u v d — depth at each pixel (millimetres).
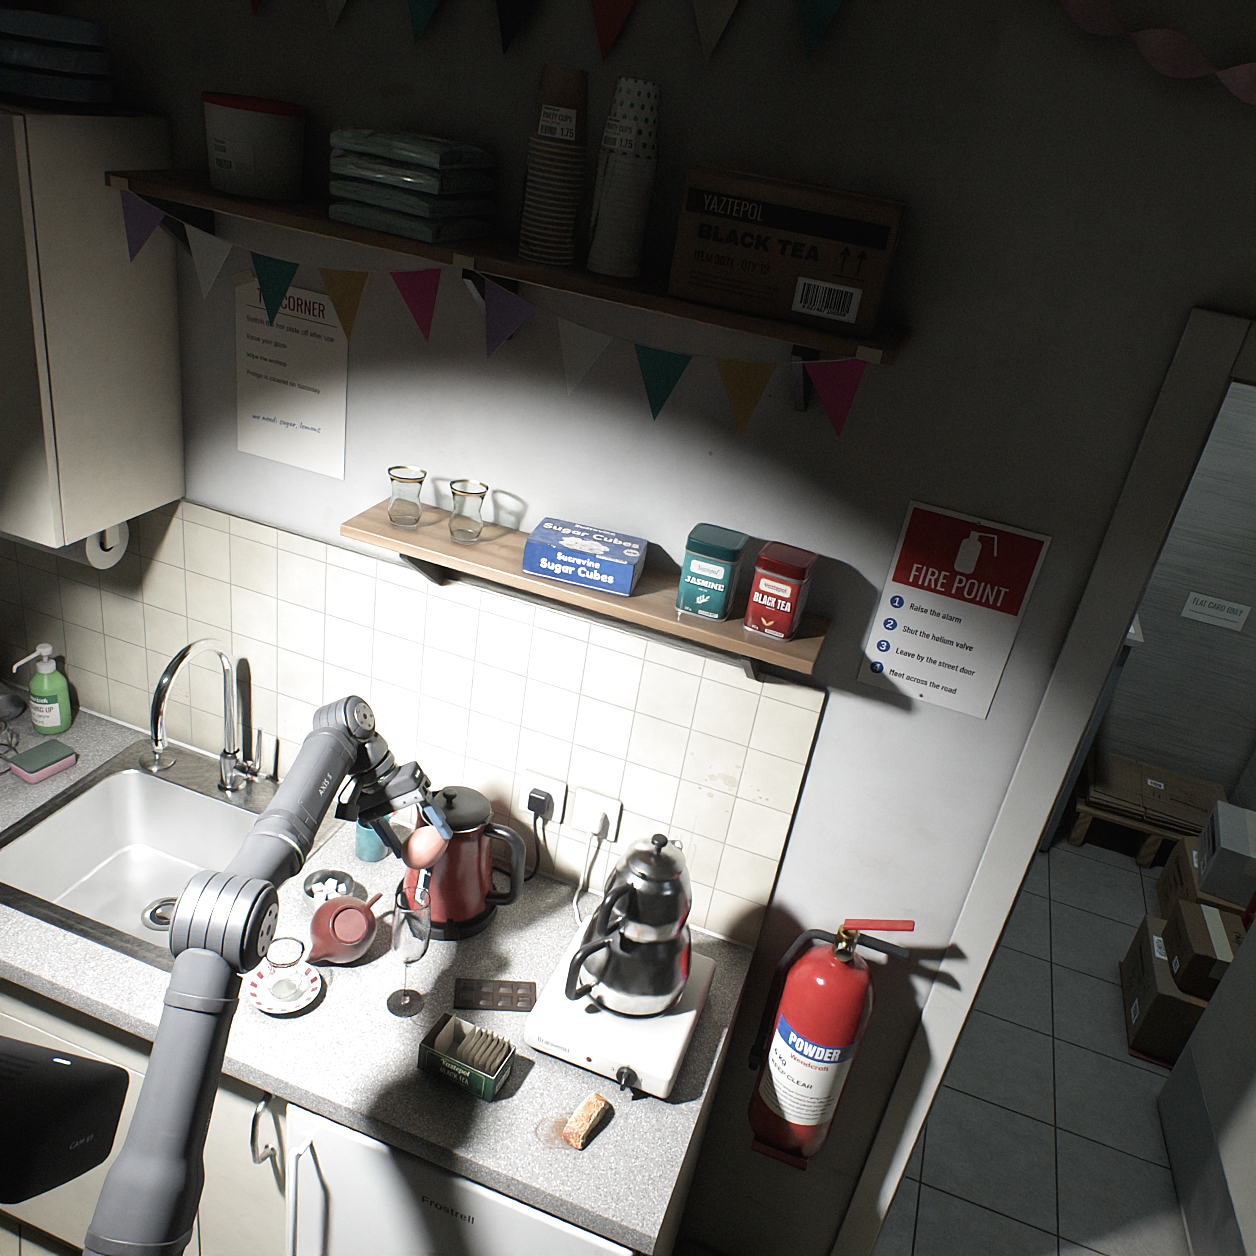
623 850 1948
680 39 1399
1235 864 3379
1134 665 4137
